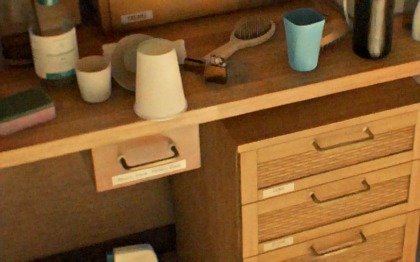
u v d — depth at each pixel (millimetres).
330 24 1696
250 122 1644
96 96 1511
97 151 1480
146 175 1544
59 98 1532
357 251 1860
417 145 1765
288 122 1645
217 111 1522
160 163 1495
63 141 1430
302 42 1567
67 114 1489
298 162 1669
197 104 1517
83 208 2163
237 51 1676
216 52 1643
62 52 1521
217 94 1545
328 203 1691
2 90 1554
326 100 1710
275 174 1661
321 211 1758
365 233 1833
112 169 1510
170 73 1450
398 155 1758
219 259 1896
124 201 2202
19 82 1577
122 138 1472
